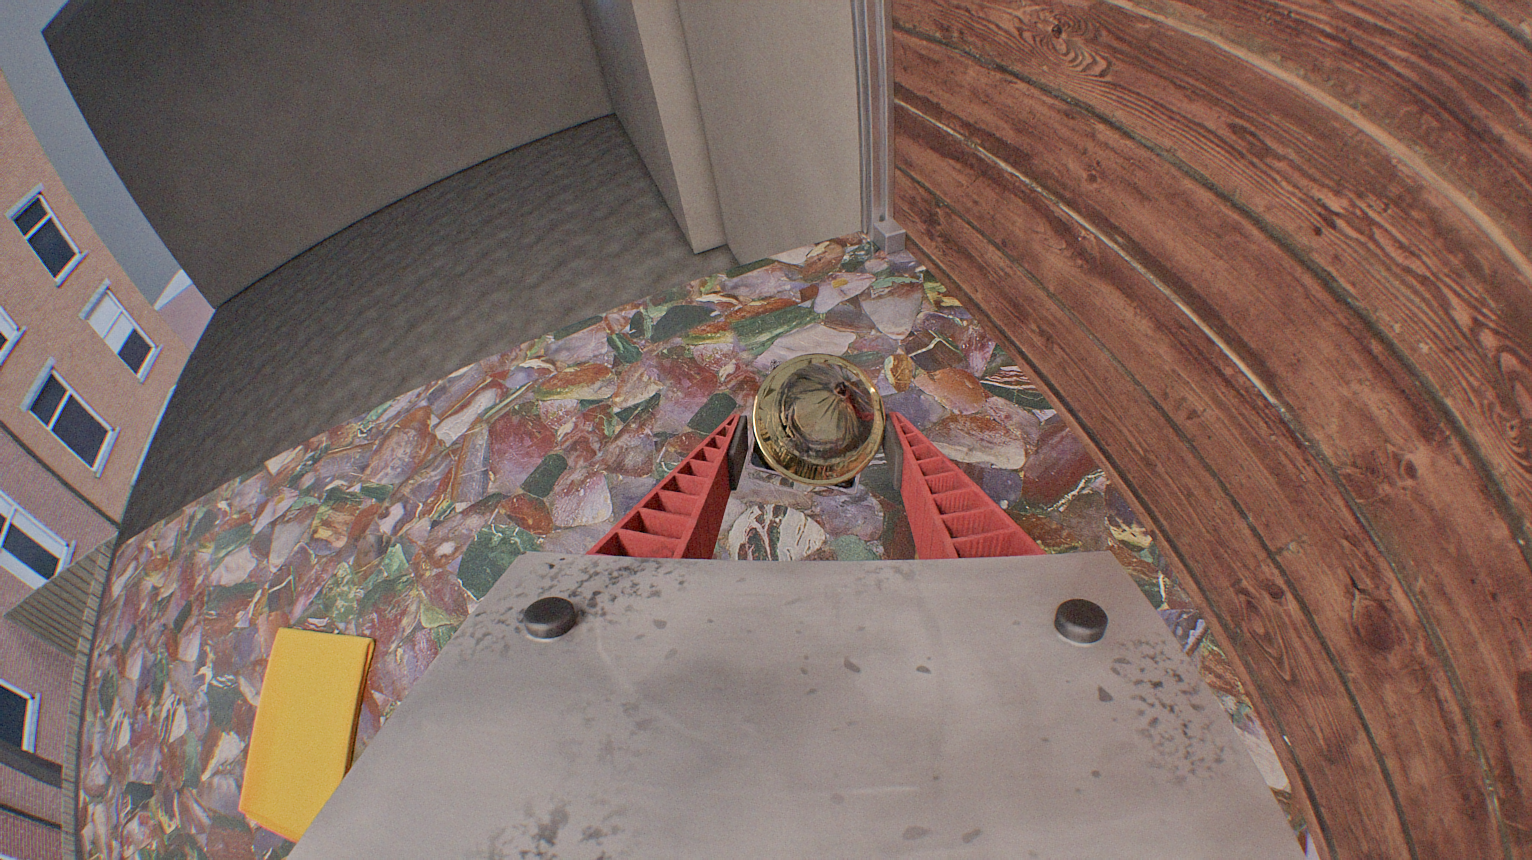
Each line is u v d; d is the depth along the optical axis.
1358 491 0.167
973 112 0.387
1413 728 0.118
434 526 0.476
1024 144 0.349
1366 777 0.147
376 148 2.655
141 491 1.812
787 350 0.536
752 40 0.887
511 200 2.533
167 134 1.880
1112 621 0.051
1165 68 0.202
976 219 0.454
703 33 1.142
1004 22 0.299
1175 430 0.307
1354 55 0.093
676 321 0.588
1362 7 0.075
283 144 2.353
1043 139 0.327
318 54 2.081
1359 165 0.118
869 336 0.531
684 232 1.958
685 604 0.062
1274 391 0.215
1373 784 0.140
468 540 0.461
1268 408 0.223
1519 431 0.064
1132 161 0.260
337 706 0.366
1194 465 0.296
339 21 2.002
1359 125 0.109
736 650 0.054
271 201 2.559
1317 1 0.095
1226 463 0.266
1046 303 0.406
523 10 2.394
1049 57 0.280
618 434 0.506
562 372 0.570
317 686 0.378
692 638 0.057
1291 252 0.177
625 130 2.806
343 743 0.346
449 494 0.496
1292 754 0.217
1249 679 0.264
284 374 2.040
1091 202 0.311
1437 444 0.113
